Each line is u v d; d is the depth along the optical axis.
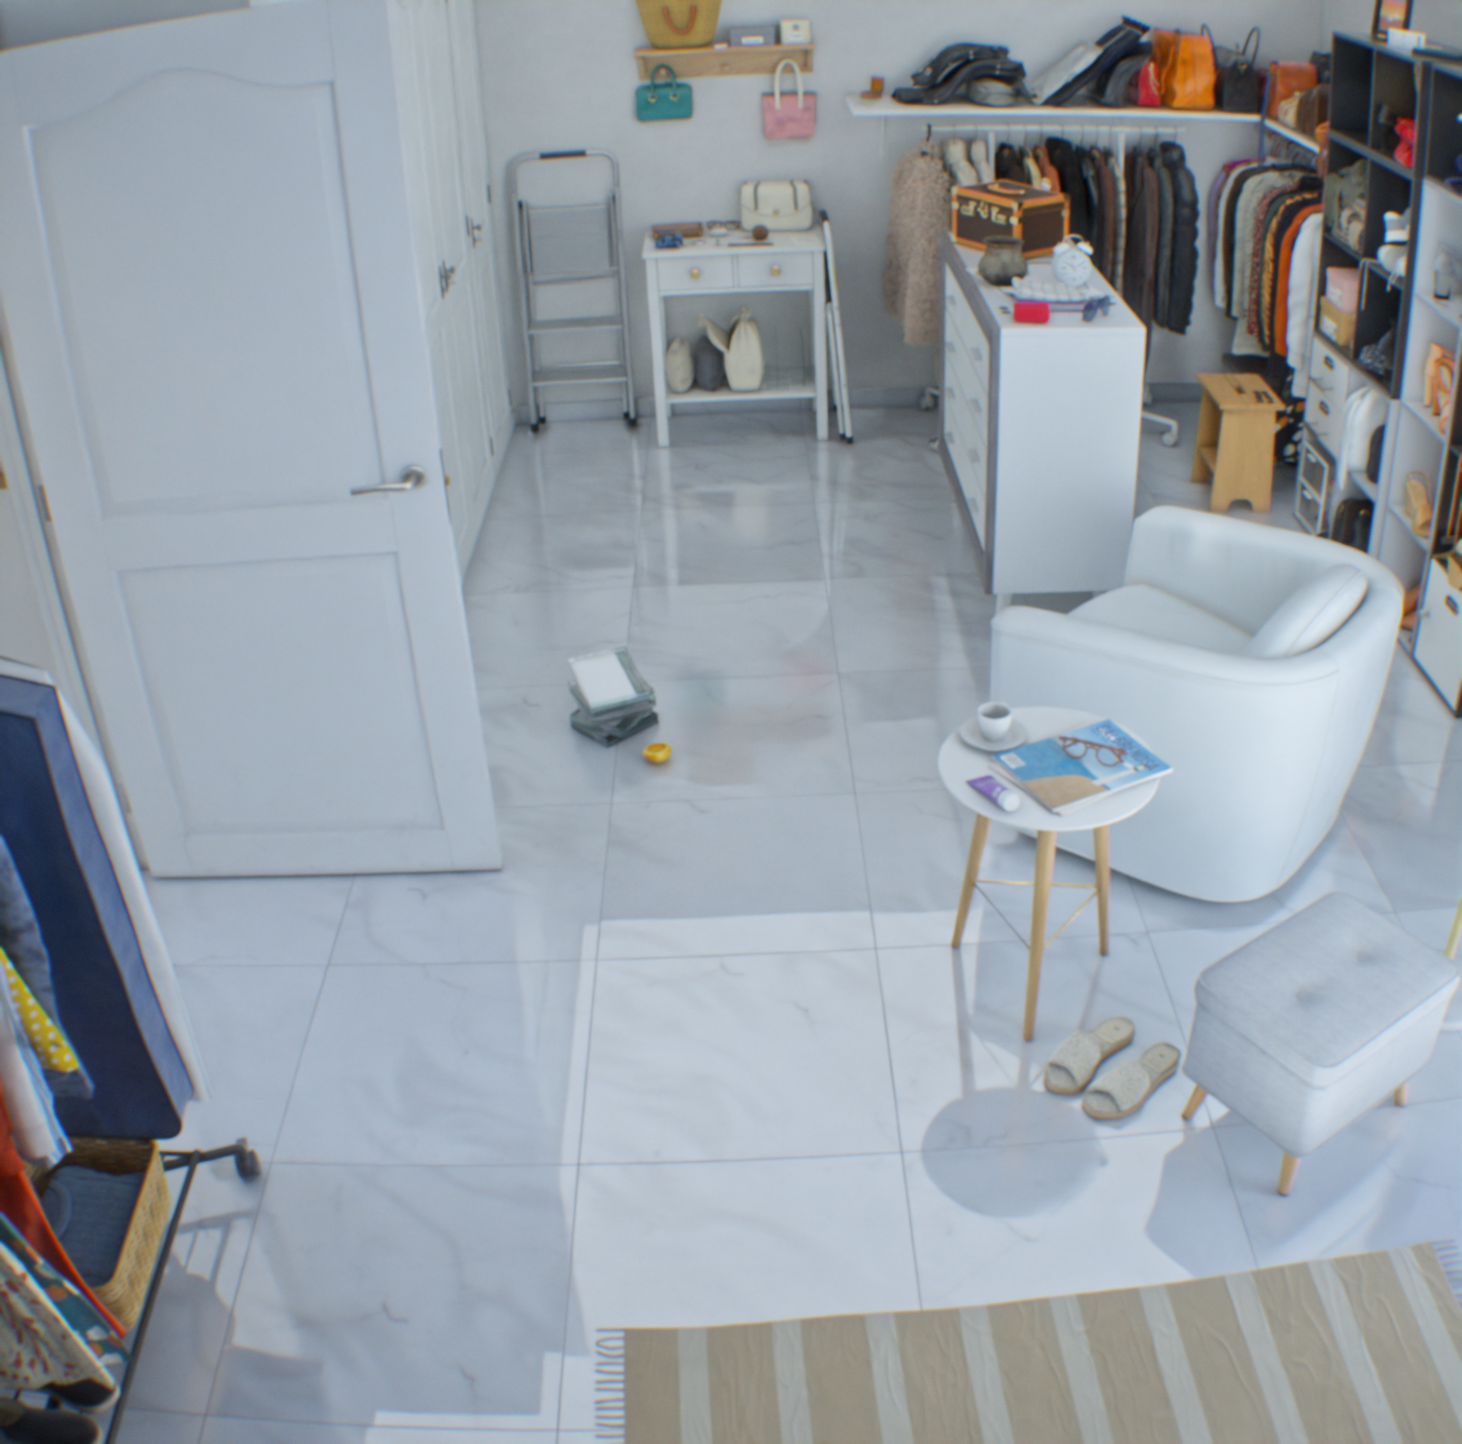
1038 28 5.439
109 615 3.250
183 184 2.755
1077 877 3.517
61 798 1.947
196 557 3.181
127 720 3.394
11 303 2.861
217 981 3.303
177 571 3.206
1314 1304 2.409
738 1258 2.610
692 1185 2.766
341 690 3.363
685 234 5.688
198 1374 2.379
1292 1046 2.484
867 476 5.620
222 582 3.216
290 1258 2.617
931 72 5.376
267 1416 2.309
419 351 2.957
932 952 3.316
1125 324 4.005
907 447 5.858
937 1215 2.674
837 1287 2.543
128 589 3.223
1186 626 3.623
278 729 3.414
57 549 3.209
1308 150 5.149
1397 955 2.644
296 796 3.512
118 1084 2.226
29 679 1.989
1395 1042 2.564
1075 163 5.473
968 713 4.163
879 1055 3.047
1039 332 3.985
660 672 4.426
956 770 2.927
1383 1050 2.546
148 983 2.207
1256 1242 2.552
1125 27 5.299
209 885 3.615
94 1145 2.536
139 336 2.916
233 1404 2.327
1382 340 4.417
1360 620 3.136
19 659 3.525
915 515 5.303
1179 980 3.185
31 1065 1.885
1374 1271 2.454
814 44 5.348
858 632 4.585
